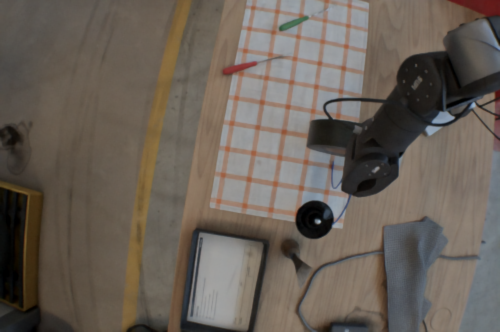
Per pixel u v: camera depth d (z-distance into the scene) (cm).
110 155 168.0
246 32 79.1
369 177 48.6
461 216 76.6
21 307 149.7
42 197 165.6
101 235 165.6
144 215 166.2
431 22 79.5
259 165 77.3
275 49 78.9
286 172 77.2
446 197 76.9
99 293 163.8
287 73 78.5
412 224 76.1
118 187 167.0
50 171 167.6
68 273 164.4
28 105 169.8
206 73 170.2
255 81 78.4
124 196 166.8
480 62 27.6
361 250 76.2
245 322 74.8
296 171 77.2
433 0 79.9
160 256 165.0
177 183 167.1
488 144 77.6
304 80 78.4
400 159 76.3
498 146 140.5
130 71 170.5
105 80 170.3
